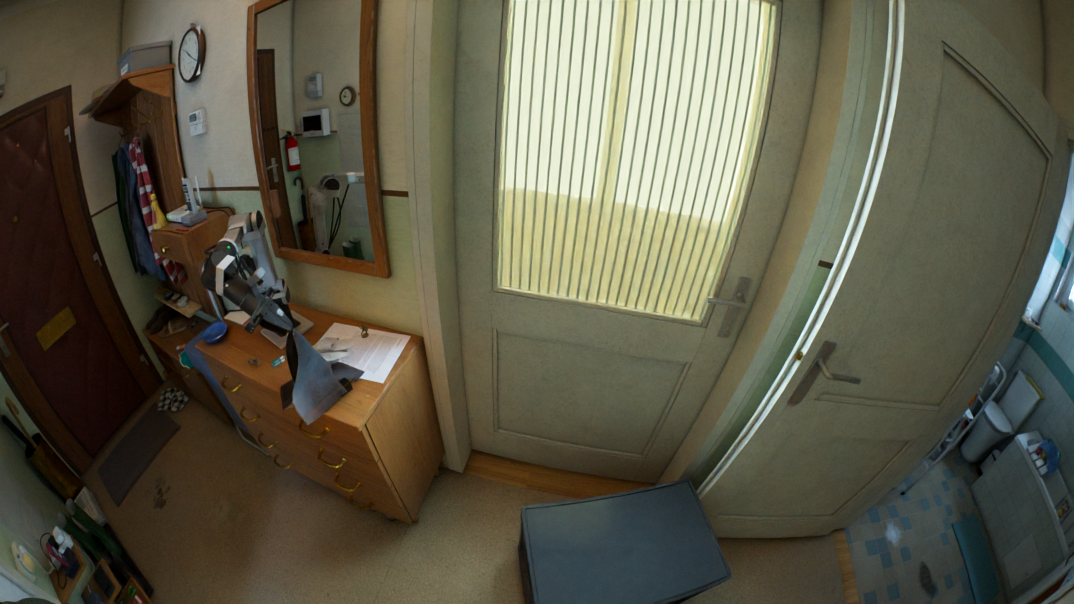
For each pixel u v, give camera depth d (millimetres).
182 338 1292
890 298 556
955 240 425
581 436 1377
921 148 375
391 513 1070
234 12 588
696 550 822
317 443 899
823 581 876
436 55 654
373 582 952
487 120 818
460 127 839
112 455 861
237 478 1151
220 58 675
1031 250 280
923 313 535
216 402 1248
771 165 717
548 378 1240
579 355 1157
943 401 602
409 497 1060
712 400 1071
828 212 612
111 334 1028
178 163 891
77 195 679
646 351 1074
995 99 218
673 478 1240
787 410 762
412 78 664
